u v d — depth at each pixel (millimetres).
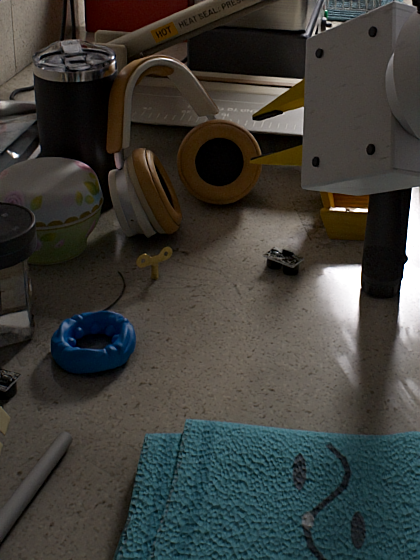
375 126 480
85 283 837
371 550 539
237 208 994
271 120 1082
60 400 682
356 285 856
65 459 625
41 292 819
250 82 1200
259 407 686
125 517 580
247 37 1338
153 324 781
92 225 870
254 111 1106
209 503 565
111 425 659
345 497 578
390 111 471
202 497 569
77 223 846
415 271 886
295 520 558
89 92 907
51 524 572
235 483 584
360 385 716
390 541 545
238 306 813
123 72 929
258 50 1344
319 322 796
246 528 550
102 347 747
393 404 697
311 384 715
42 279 839
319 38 543
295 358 745
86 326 753
